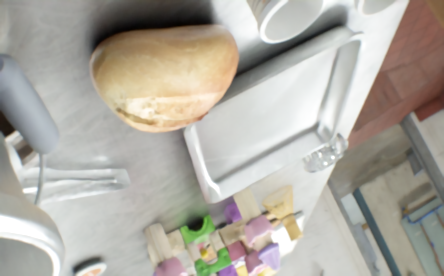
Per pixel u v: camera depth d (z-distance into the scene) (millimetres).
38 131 286
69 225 812
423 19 3273
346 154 5150
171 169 821
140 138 685
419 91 4595
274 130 888
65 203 738
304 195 1403
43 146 301
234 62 512
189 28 499
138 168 759
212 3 518
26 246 316
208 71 480
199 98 484
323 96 866
